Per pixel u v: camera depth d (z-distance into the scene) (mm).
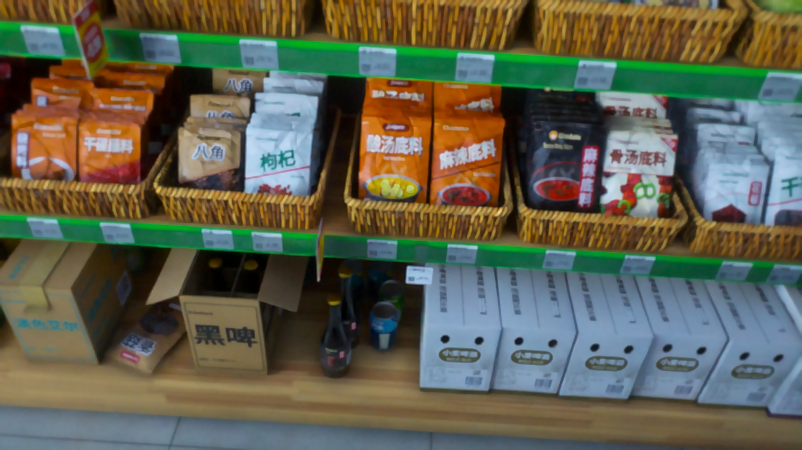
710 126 1308
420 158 1265
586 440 1570
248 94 1427
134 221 1273
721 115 1372
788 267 1270
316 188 1378
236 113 1299
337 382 1515
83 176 1270
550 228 1241
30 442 1501
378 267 1657
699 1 1016
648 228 1226
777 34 987
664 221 1214
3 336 1572
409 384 1521
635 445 1571
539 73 1038
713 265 1277
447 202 1265
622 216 1213
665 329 1387
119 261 1593
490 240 1276
